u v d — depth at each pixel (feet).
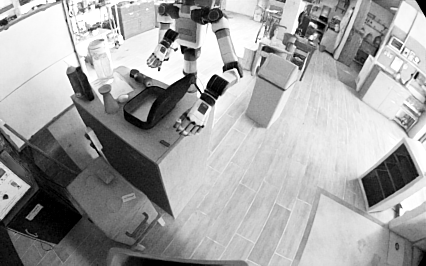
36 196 2.543
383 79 7.693
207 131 3.367
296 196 5.250
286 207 5.003
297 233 4.448
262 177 5.668
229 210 4.906
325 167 6.035
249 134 6.834
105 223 2.380
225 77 2.323
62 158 5.419
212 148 6.291
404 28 5.459
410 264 2.892
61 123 3.806
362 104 9.523
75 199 2.547
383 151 6.832
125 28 11.725
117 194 2.728
